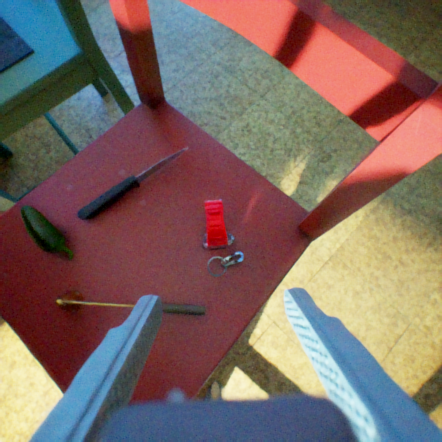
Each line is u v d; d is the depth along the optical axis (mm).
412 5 1153
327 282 818
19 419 727
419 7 1148
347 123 985
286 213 411
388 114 196
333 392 86
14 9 554
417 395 725
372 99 198
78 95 1048
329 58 203
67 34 530
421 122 178
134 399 341
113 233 407
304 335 115
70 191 429
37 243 368
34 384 752
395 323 780
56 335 365
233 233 403
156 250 398
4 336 791
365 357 84
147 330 117
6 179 945
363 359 84
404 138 194
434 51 1076
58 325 369
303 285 817
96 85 986
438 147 182
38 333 366
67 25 486
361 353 86
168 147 449
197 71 1071
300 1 197
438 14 1134
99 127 1002
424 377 737
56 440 62
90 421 67
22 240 406
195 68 1076
